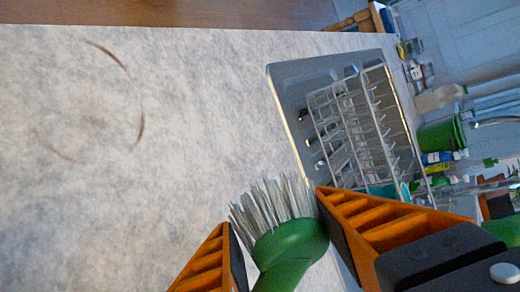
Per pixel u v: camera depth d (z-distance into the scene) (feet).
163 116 1.259
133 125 1.145
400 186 2.121
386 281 0.321
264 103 1.851
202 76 1.493
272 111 1.898
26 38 0.936
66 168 0.936
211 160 1.406
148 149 1.169
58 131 0.943
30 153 0.873
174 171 1.236
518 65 11.967
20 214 0.823
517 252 0.280
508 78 11.654
